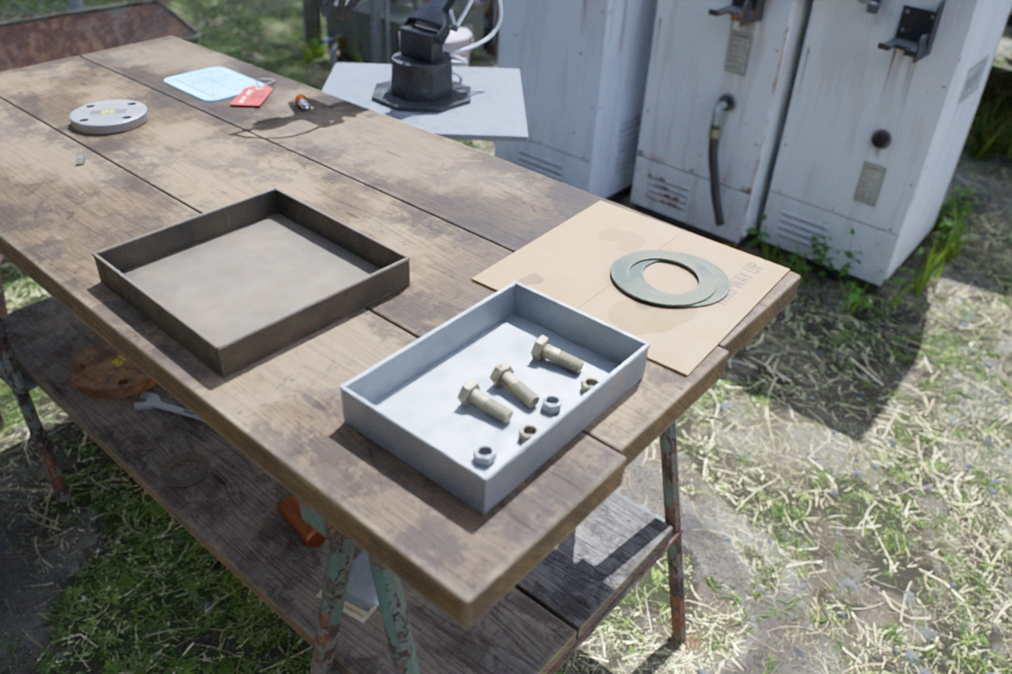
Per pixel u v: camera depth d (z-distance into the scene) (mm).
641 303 982
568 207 1195
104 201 1137
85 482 1741
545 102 2784
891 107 2285
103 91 1508
